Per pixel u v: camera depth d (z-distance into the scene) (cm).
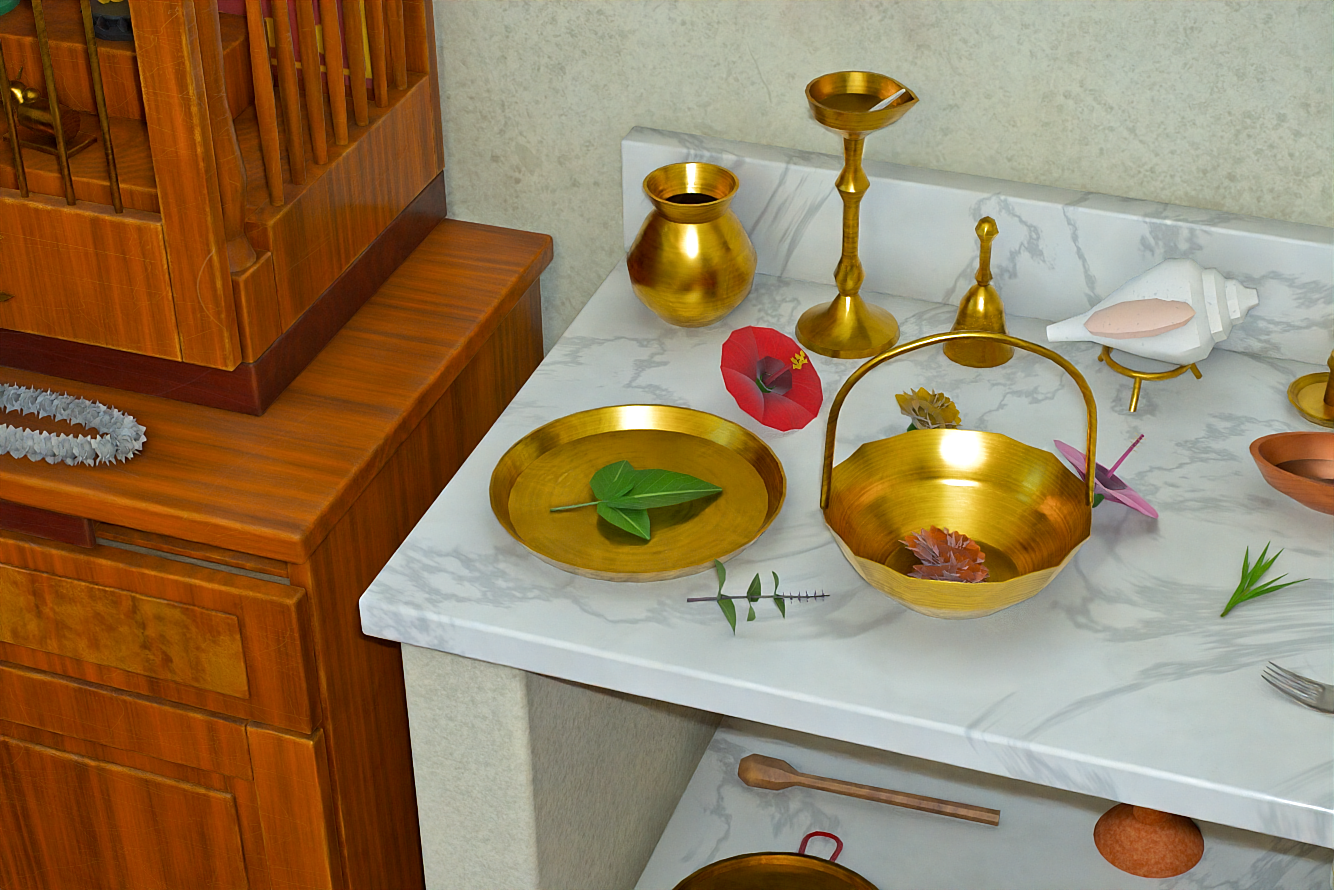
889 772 193.8
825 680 138.5
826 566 148.1
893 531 149.0
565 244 188.8
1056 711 135.7
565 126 182.7
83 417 161.7
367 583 167.1
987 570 146.8
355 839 173.5
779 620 143.5
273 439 161.6
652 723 179.6
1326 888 181.5
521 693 149.8
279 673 161.2
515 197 188.0
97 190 173.0
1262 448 153.2
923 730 135.4
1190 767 131.4
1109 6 161.6
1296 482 150.0
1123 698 136.6
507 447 160.3
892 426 161.7
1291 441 154.1
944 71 168.7
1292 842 185.9
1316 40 157.7
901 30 168.1
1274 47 159.0
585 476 156.4
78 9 184.9
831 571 147.6
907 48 168.7
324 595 160.4
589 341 172.1
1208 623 142.5
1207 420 161.8
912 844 186.5
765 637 142.1
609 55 177.8
